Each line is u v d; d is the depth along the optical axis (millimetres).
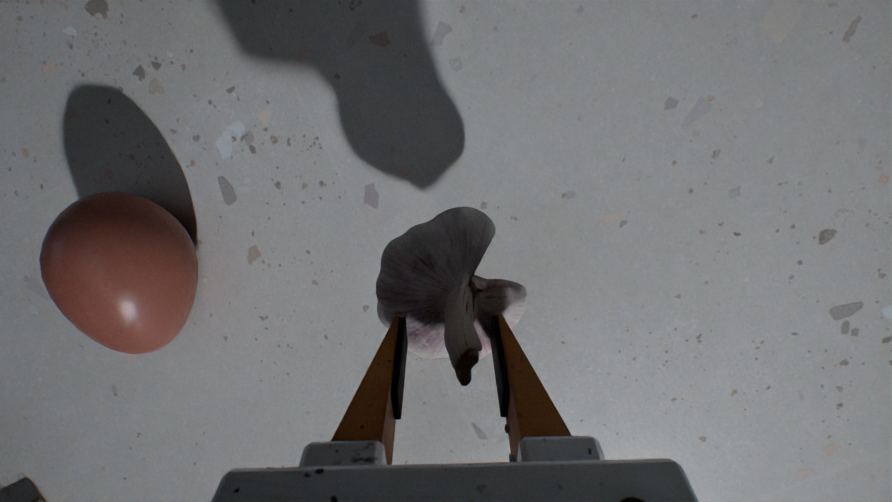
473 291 146
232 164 227
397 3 209
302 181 225
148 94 226
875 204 204
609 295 220
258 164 226
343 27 213
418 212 222
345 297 232
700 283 215
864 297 210
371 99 217
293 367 240
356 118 218
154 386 248
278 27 216
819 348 215
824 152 203
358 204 224
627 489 72
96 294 181
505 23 207
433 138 217
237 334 240
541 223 218
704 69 202
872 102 198
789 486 225
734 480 227
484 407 233
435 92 214
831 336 213
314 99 219
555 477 74
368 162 221
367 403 114
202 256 235
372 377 123
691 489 73
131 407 251
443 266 146
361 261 228
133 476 258
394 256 152
